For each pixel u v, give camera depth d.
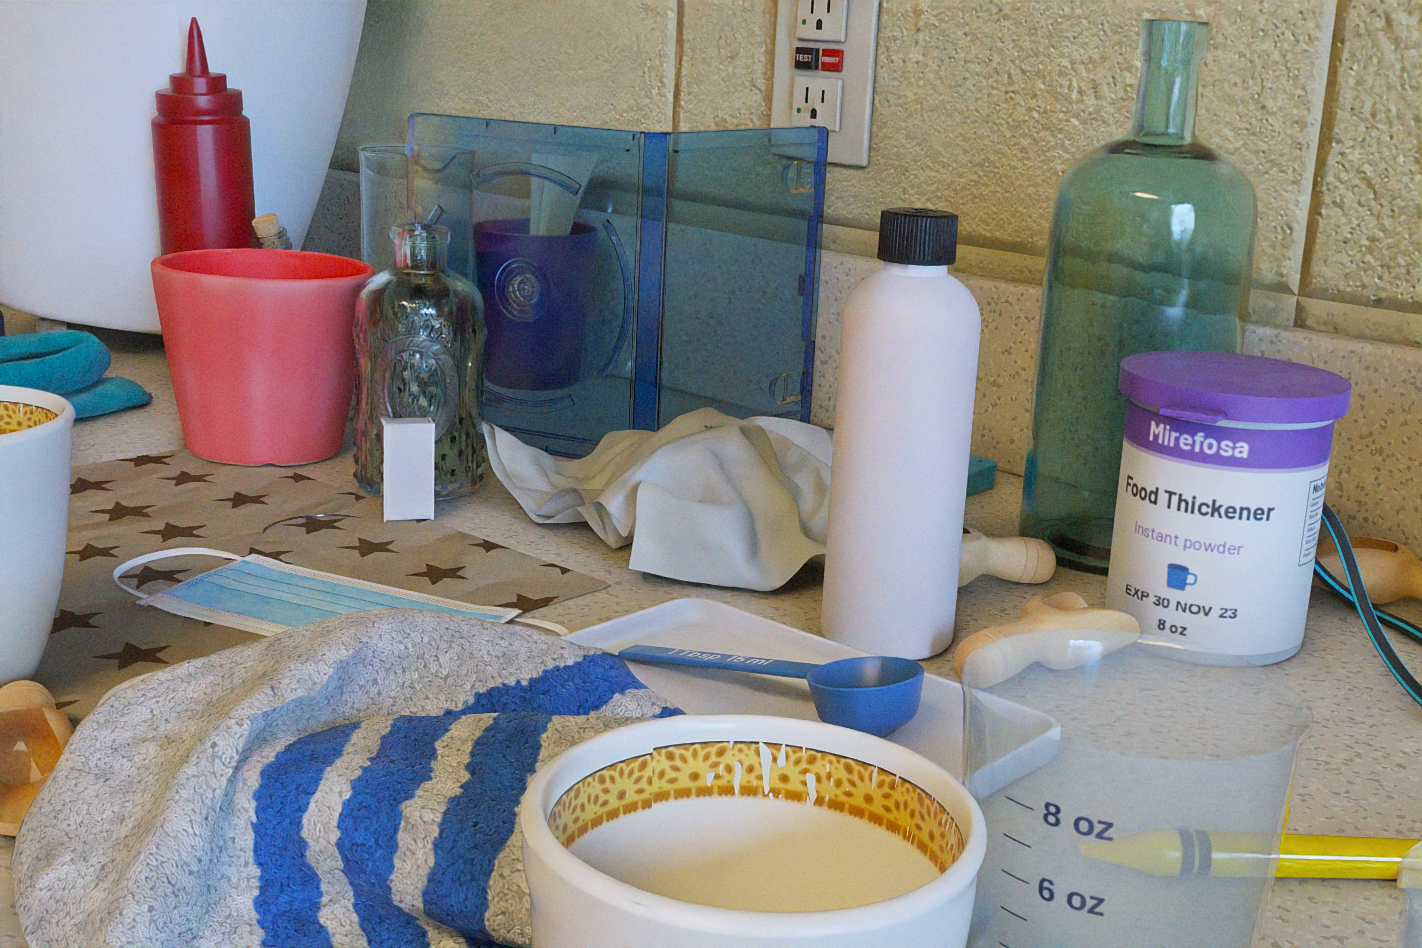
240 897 0.426
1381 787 0.571
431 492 0.793
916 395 0.627
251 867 0.431
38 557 0.558
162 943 0.401
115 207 1.042
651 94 1.083
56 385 0.947
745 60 1.029
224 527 0.773
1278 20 0.817
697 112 1.060
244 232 1.021
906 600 0.647
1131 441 0.679
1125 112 0.875
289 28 1.059
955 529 0.651
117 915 0.399
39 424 0.592
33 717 0.518
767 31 1.015
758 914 0.281
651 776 0.353
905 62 0.956
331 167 1.305
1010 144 0.921
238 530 0.770
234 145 1.003
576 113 1.128
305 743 0.449
